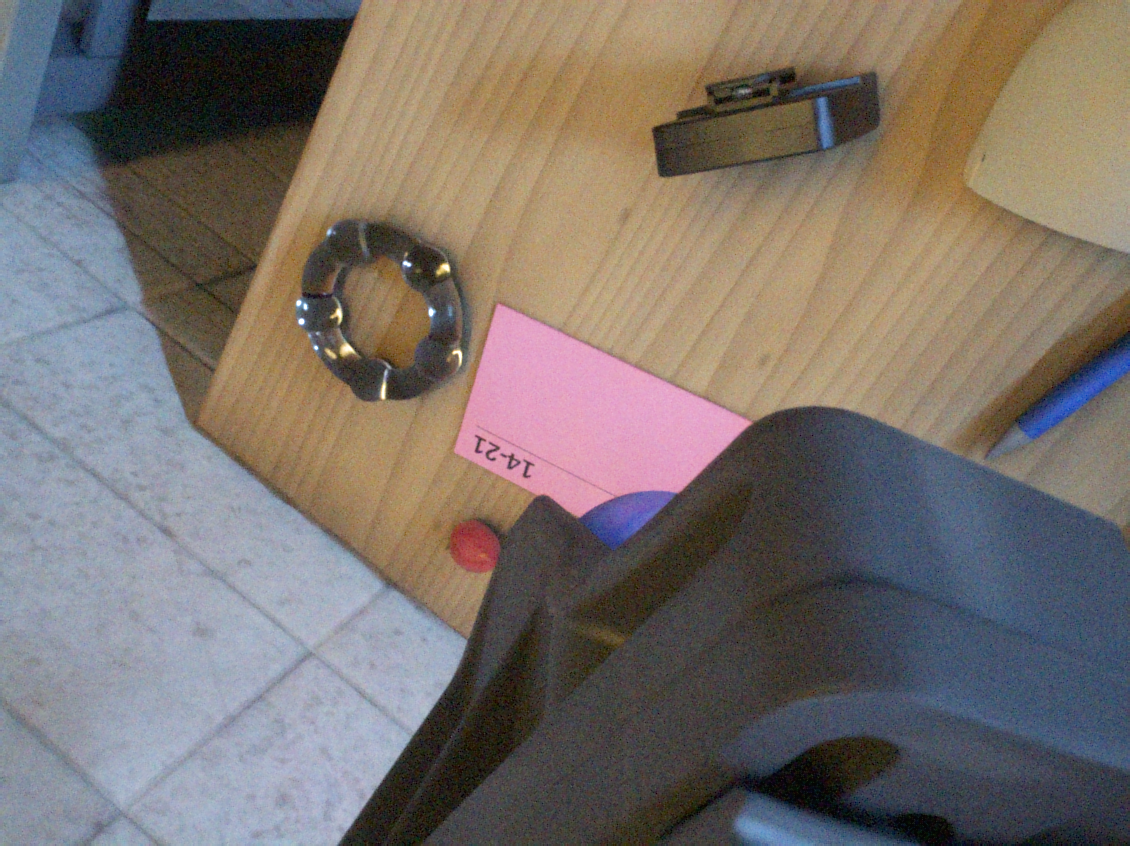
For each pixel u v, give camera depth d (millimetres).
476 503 498
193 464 540
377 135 457
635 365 442
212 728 435
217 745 429
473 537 479
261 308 512
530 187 436
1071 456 385
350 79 453
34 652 422
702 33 390
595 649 81
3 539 455
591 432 458
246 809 414
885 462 52
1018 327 379
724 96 339
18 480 482
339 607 513
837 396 412
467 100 435
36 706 406
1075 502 390
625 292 434
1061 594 52
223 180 771
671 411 440
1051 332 375
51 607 441
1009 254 372
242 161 805
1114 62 312
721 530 58
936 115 367
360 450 516
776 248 403
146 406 556
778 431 53
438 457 498
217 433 549
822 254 397
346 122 461
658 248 422
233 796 415
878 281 392
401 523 520
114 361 571
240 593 494
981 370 388
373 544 531
